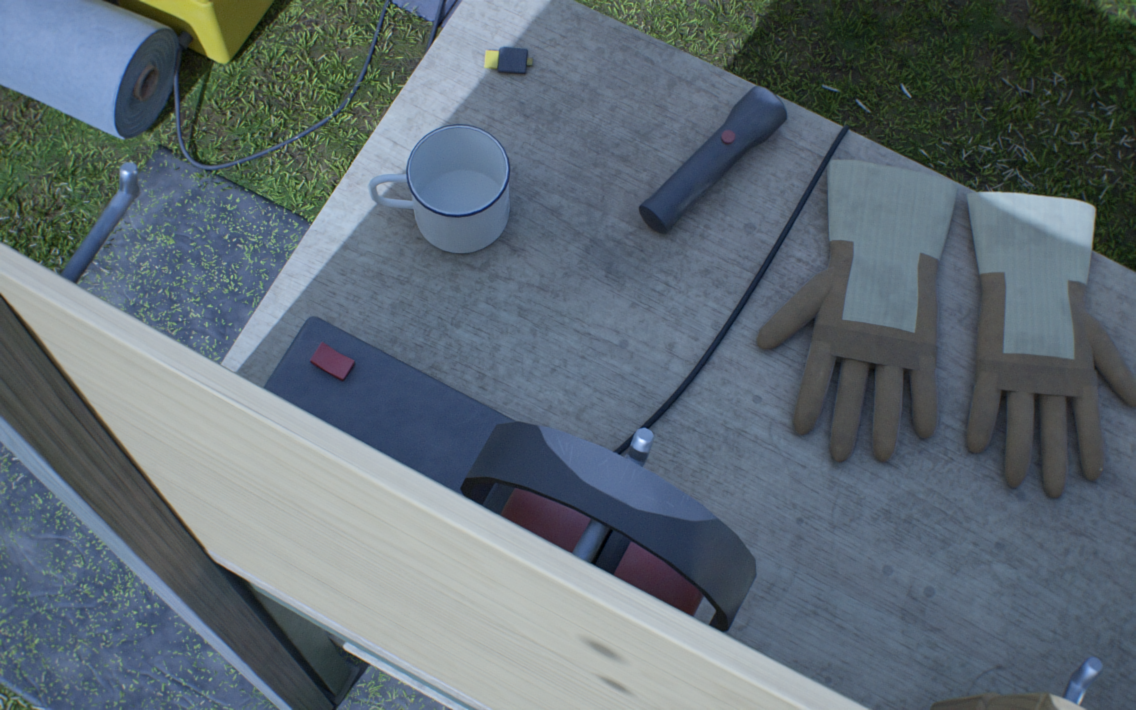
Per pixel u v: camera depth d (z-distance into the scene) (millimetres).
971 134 2379
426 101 1404
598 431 1293
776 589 1246
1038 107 2390
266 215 2312
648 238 1357
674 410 1300
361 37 2427
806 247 1356
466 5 1442
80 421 929
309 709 1918
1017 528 1266
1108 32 2448
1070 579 1250
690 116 1401
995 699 818
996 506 1273
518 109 1402
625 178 1378
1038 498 1275
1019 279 1323
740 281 1343
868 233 1339
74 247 2291
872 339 1297
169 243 2293
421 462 1193
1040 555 1258
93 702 2045
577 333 1324
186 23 2321
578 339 1322
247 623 1479
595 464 740
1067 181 2352
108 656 2069
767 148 1391
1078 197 2336
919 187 1350
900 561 1255
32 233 2299
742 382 1310
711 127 1398
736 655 668
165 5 2301
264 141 2351
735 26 2437
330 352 1217
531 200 1369
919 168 1386
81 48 2216
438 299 1334
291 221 2308
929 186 1352
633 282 1342
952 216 1369
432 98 1405
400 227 1358
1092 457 1271
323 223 1358
